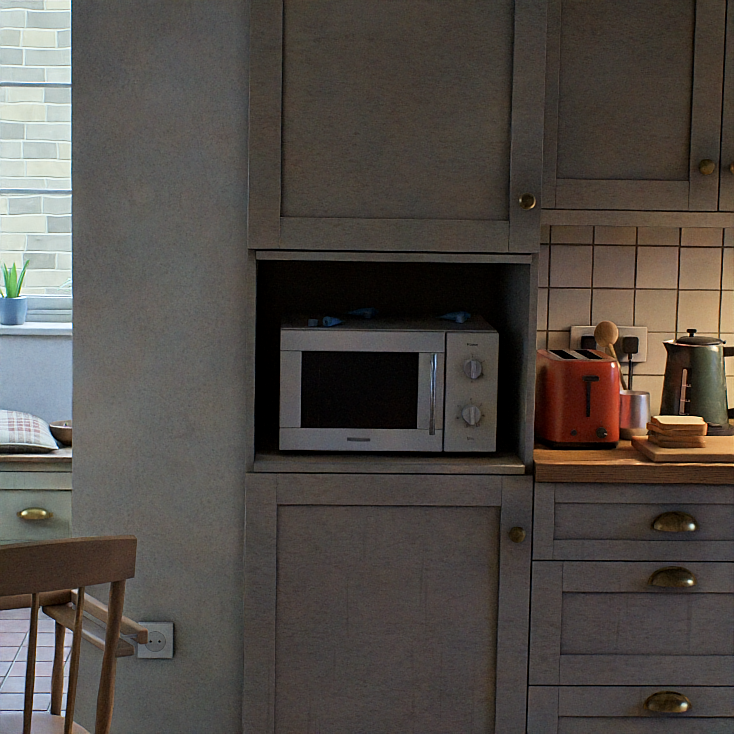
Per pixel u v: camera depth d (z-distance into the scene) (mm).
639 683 3990
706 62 4105
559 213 4133
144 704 4564
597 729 4007
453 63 3811
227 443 4490
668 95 4118
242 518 4516
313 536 3925
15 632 5900
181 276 4434
